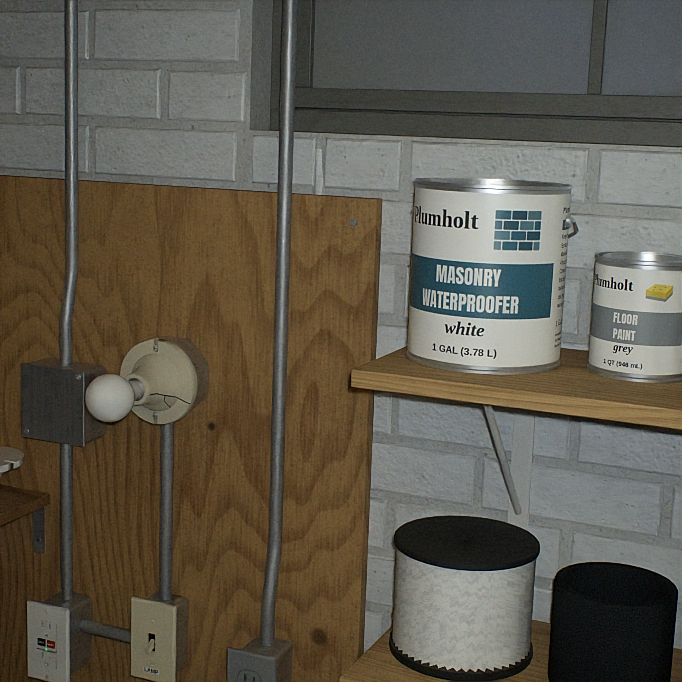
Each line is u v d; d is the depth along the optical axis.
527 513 1.459
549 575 1.466
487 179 1.360
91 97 1.629
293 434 1.557
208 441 1.611
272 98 1.586
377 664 1.339
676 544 1.402
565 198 1.252
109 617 1.722
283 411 1.543
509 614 1.311
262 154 1.538
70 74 1.592
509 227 1.219
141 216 1.601
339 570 1.559
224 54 1.539
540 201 1.224
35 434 1.657
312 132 1.547
